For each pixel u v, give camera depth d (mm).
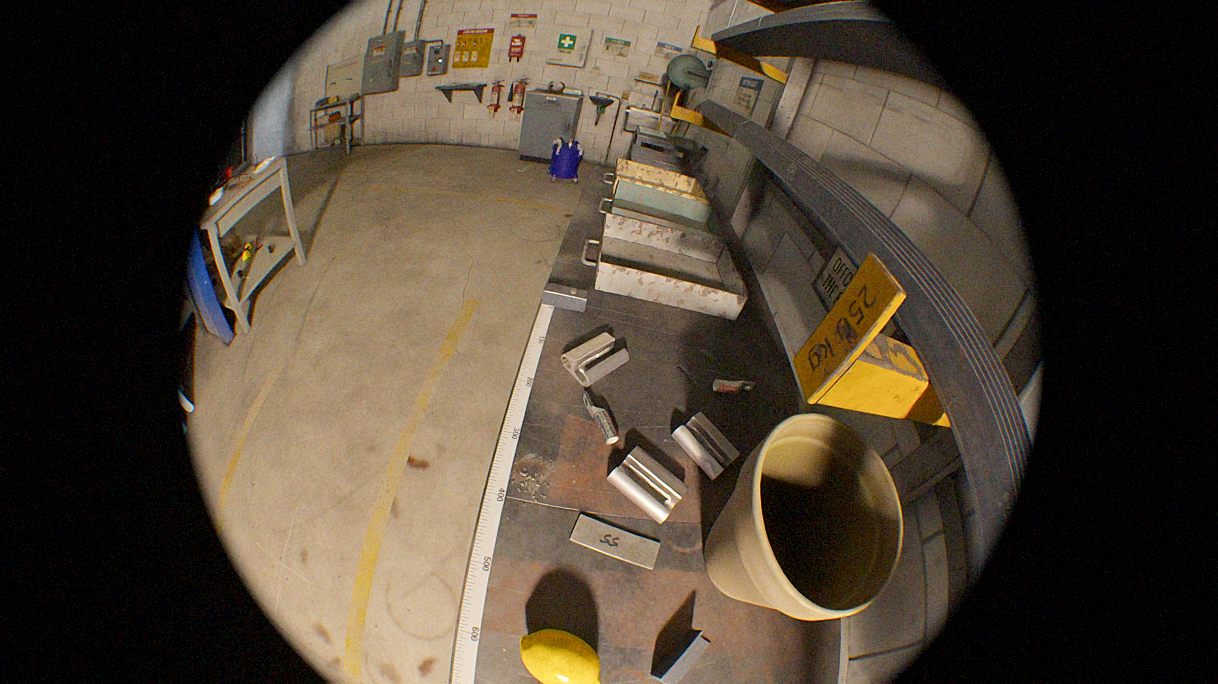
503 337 1782
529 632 313
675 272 900
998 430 101
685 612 364
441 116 3521
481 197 2832
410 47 2558
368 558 892
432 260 2088
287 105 2621
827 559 348
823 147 804
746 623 357
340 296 1688
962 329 155
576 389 581
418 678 630
